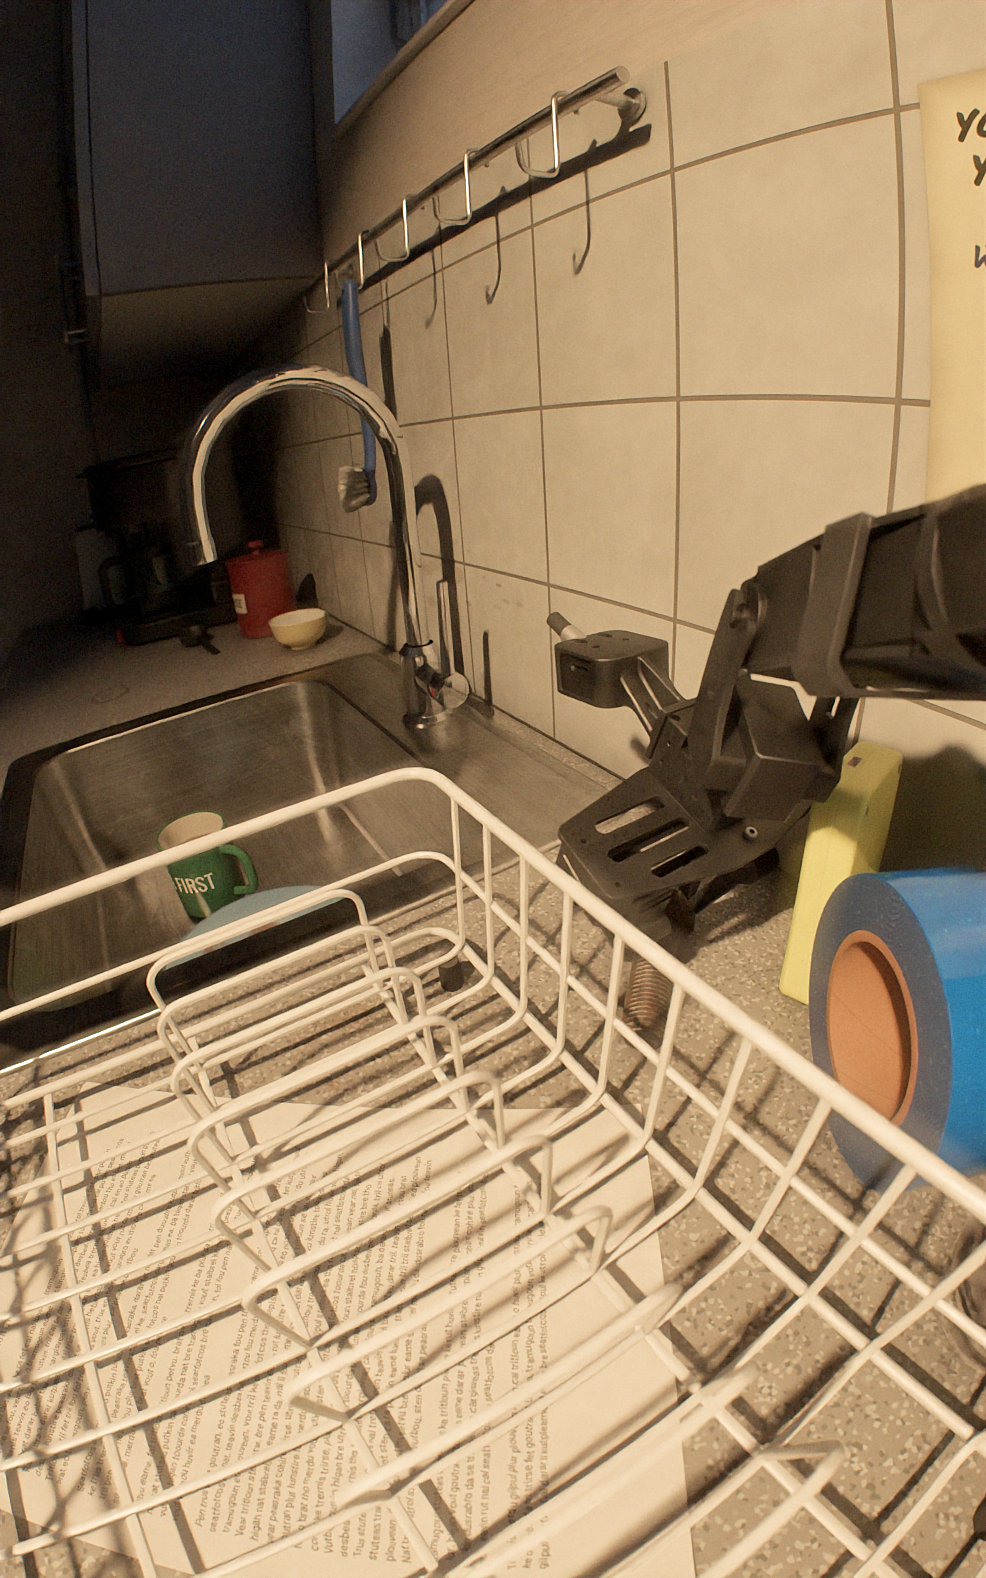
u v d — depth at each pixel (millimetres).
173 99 507
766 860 338
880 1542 115
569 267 395
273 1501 137
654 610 458
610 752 560
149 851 770
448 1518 137
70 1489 125
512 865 459
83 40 407
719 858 282
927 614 129
